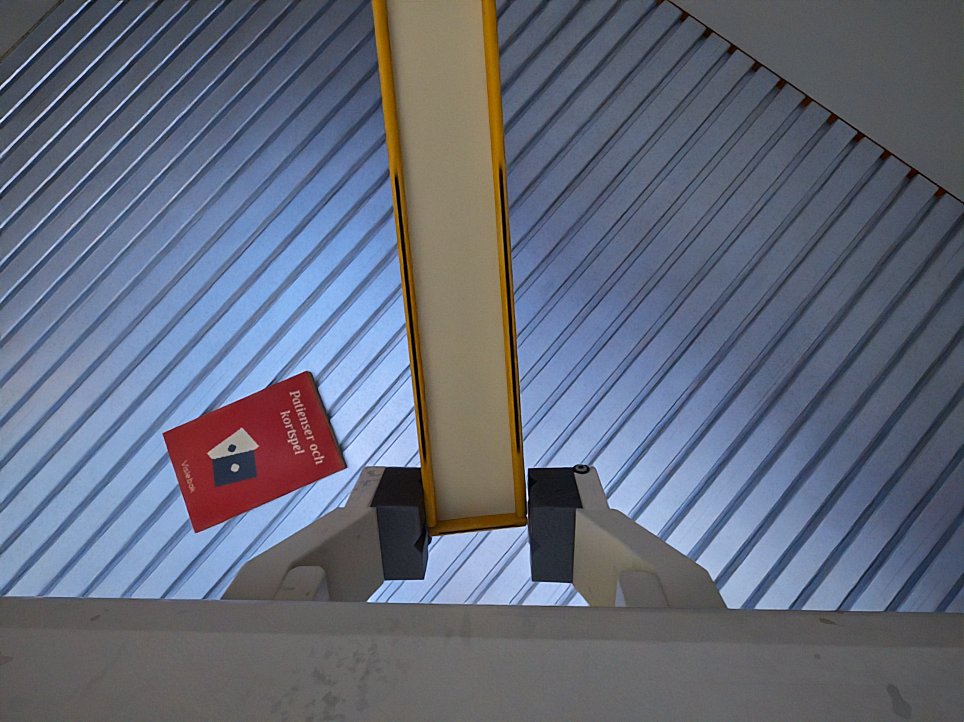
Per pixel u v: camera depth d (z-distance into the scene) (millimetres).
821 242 563
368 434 559
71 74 643
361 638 55
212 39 639
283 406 556
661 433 544
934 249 567
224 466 550
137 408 578
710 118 602
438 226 93
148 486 564
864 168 572
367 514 92
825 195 570
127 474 567
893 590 509
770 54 579
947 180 553
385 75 84
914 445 528
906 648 52
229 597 72
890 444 529
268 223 611
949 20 441
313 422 552
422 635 56
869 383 539
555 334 564
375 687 50
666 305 562
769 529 524
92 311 596
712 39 603
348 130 613
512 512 104
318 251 605
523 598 531
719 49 601
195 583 546
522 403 555
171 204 616
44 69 646
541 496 96
